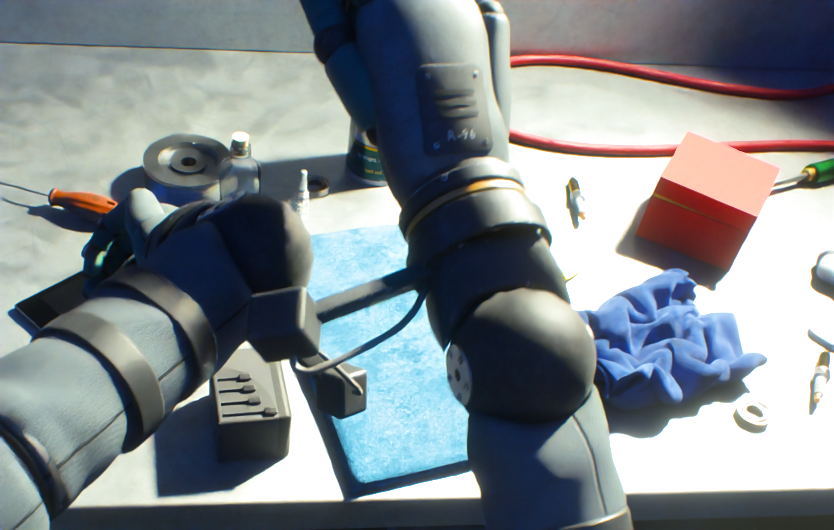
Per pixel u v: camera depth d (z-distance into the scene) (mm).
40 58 1136
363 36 435
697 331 860
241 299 435
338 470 768
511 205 411
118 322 392
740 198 942
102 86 1107
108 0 1124
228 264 438
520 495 393
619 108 1172
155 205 586
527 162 1078
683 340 844
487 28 452
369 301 410
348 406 540
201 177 952
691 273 972
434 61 431
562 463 389
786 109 1205
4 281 879
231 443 745
